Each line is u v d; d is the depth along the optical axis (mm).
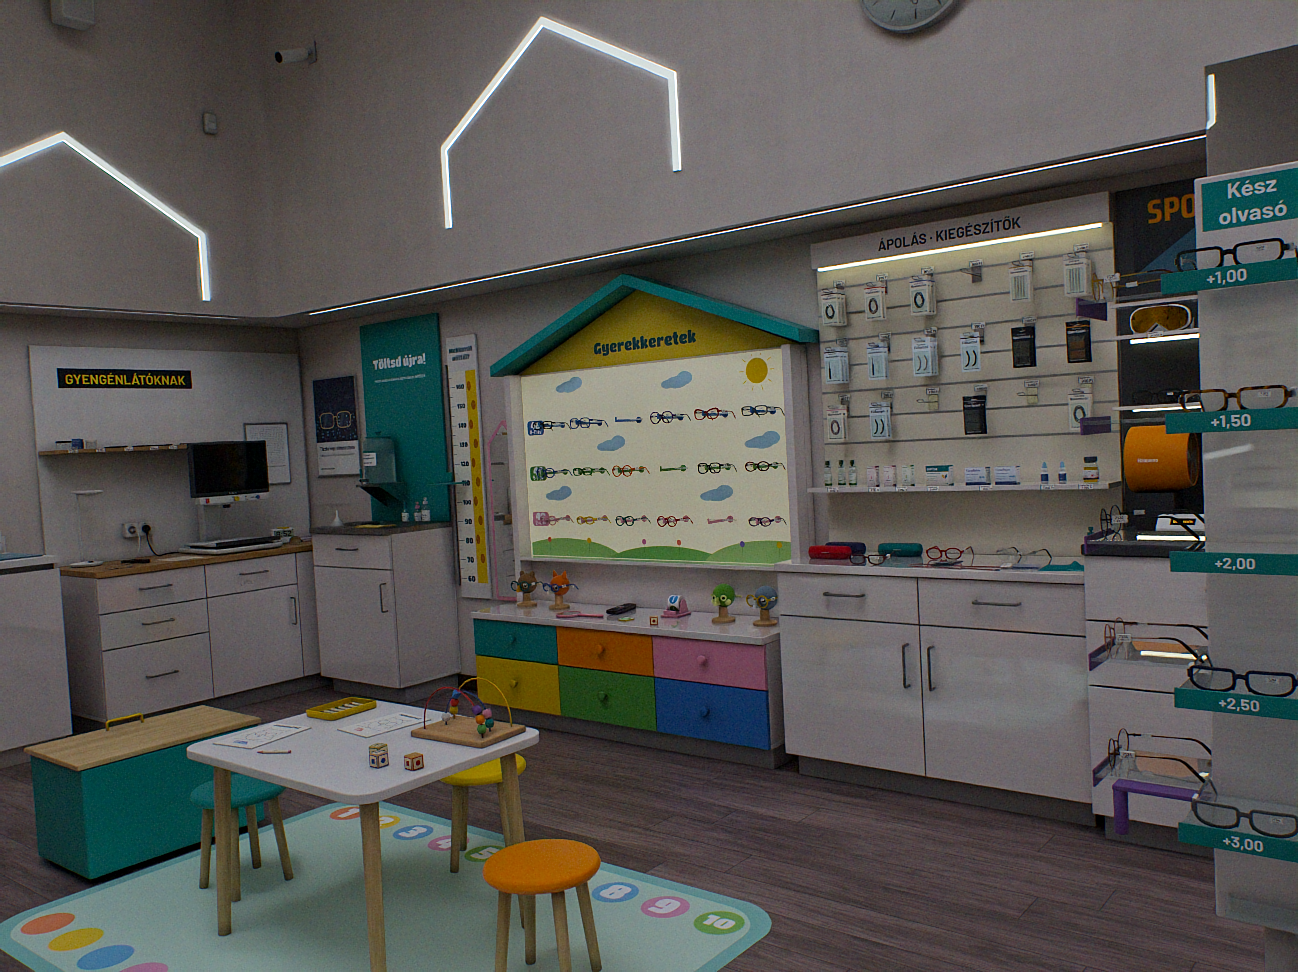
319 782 2475
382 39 5109
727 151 3931
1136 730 3075
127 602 5032
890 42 3505
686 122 4037
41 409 5243
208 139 5574
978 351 3689
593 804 3755
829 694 3795
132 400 5593
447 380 5553
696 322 4509
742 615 4446
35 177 4910
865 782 3797
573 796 3851
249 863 3376
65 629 5168
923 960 2539
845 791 3749
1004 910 2775
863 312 4045
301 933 2860
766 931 2727
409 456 5789
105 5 5169
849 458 4125
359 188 5298
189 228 5478
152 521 5667
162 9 5390
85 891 3223
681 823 3524
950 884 2948
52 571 4726
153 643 5127
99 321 5488
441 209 4931
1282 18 2818
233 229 5678
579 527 4998
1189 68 2963
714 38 3932
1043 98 3214
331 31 5351
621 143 4240
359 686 5650
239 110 5714
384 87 5124
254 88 5753
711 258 4489
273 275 5798
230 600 5440
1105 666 3117
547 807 3750
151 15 5346
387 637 5373
